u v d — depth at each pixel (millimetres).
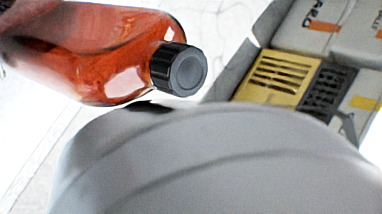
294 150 65
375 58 1658
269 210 50
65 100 471
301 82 1777
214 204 53
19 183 1365
